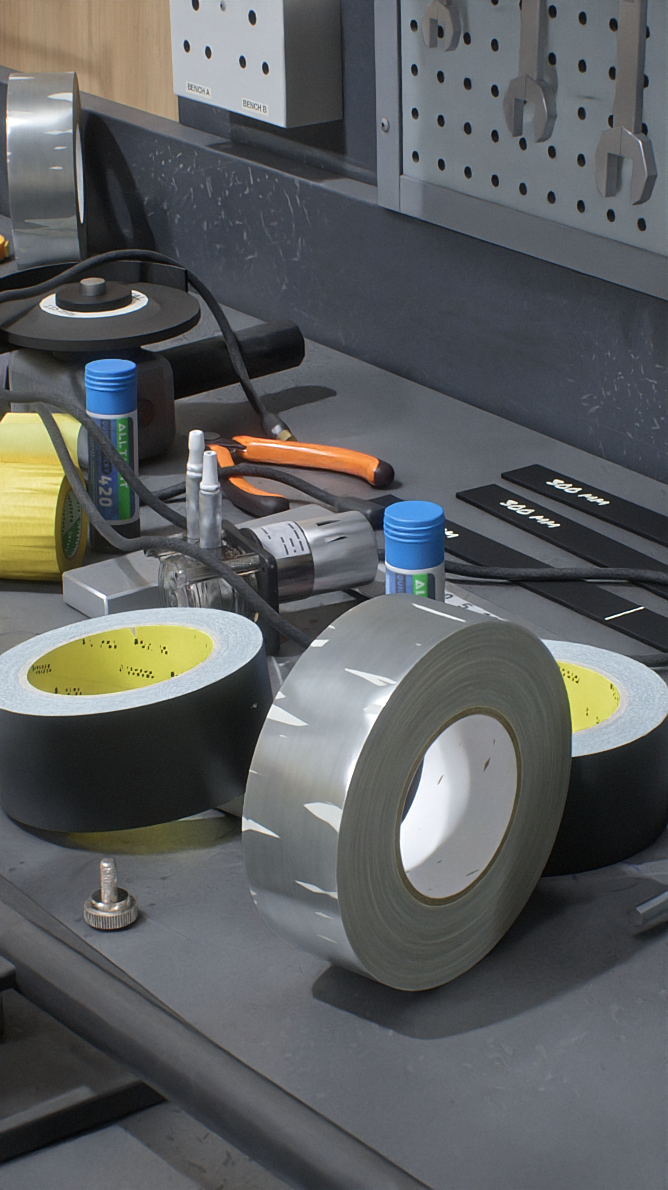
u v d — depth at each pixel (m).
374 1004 0.989
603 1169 0.891
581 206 1.498
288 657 1.279
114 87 2.222
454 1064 0.951
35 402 1.392
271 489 1.489
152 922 1.048
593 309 1.506
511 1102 0.928
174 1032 0.850
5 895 1.045
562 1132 0.911
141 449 1.525
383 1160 0.785
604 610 1.314
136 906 1.048
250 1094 0.817
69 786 1.092
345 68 1.691
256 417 1.602
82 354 1.507
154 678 1.176
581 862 1.076
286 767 0.945
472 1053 0.957
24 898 1.043
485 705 0.981
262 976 1.009
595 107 1.464
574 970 1.008
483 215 1.562
